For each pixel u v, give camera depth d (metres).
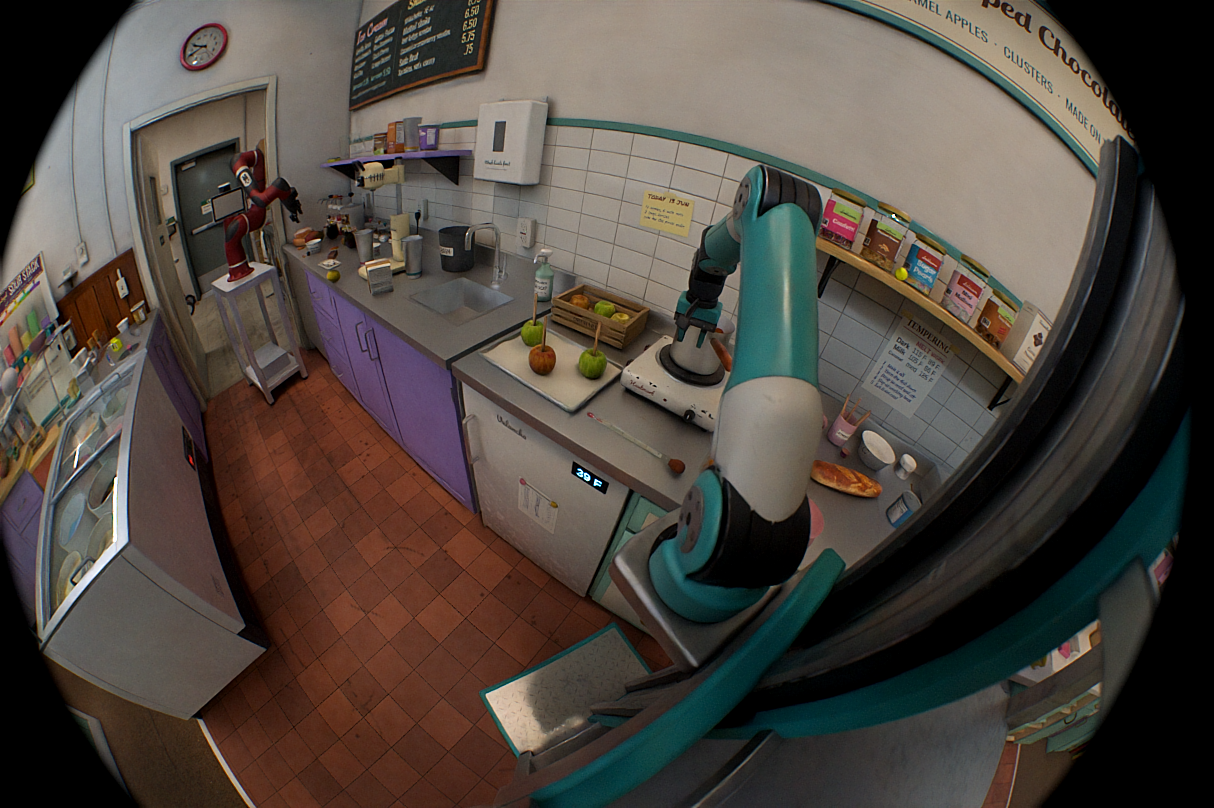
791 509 0.252
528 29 0.790
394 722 0.748
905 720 0.131
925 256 0.492
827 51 0.439
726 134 0.743
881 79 0.400
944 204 0.475
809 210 0.283
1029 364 0.376
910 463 0.749
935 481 0.666
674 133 0.809
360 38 1.070
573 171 1.052
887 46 0.322
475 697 0.907
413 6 0.827
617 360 1.001
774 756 0.139
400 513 1.427
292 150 1.339
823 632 0.252
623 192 1.006
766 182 0.282
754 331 0.285
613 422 0.798
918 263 0.514
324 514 1.309
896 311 0.699
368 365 1.371
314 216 1.774
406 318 1.030
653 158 0.890
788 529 0.247
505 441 0.934
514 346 0.969
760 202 0.296
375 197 1.776
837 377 0.898
